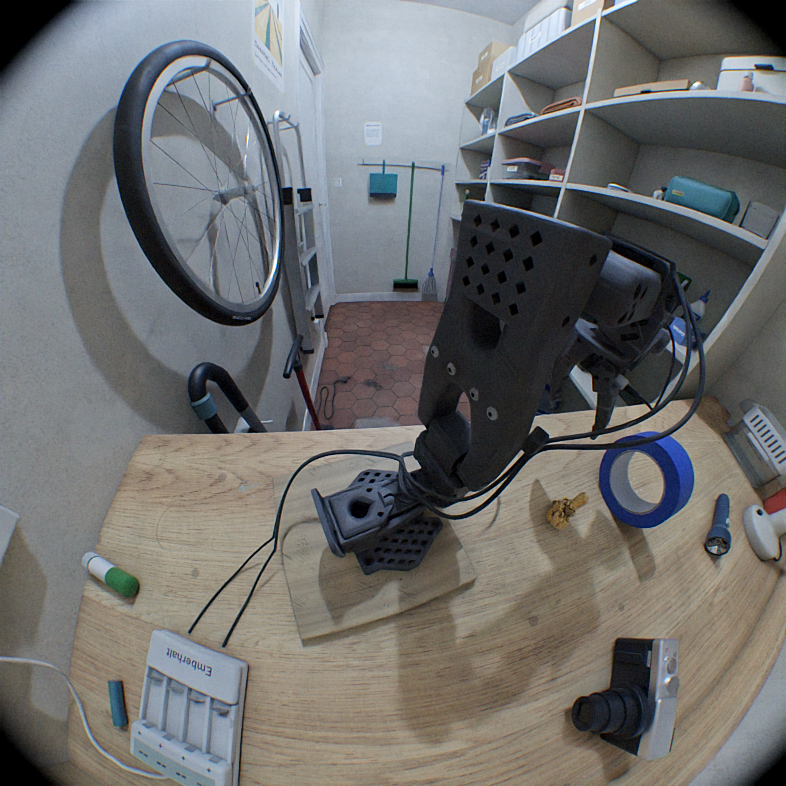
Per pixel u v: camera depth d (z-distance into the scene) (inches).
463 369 4.10
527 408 3.31
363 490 6.86
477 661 5.59
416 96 43.12
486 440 4.10
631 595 6.43
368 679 5.13
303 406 51.08
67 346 5.50
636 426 13.54
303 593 6.65
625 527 8.74
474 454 4.59
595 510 9.53
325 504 6.56
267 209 27.12
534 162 32.42
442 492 6.38
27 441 3.45
